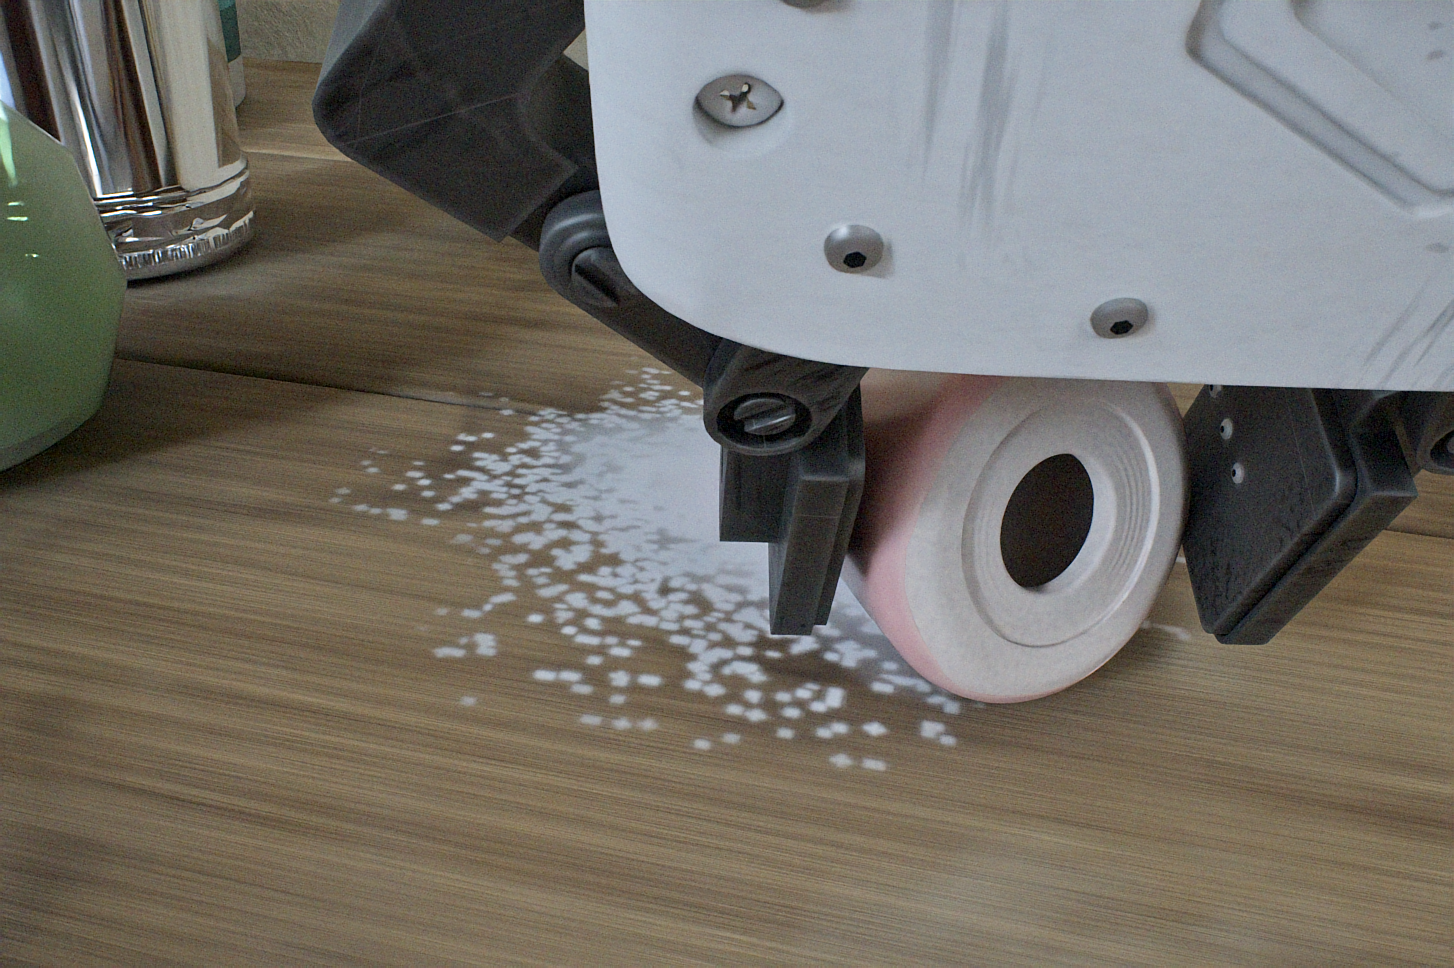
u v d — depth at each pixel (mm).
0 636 165
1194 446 159
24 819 135
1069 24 60
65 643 164
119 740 147
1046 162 68
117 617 169
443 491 203
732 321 80
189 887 128
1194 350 82
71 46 254
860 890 130
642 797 141
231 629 167
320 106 91
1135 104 64
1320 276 75
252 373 245
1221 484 150
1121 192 69
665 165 70
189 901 126
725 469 133
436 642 166
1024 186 69
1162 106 64
